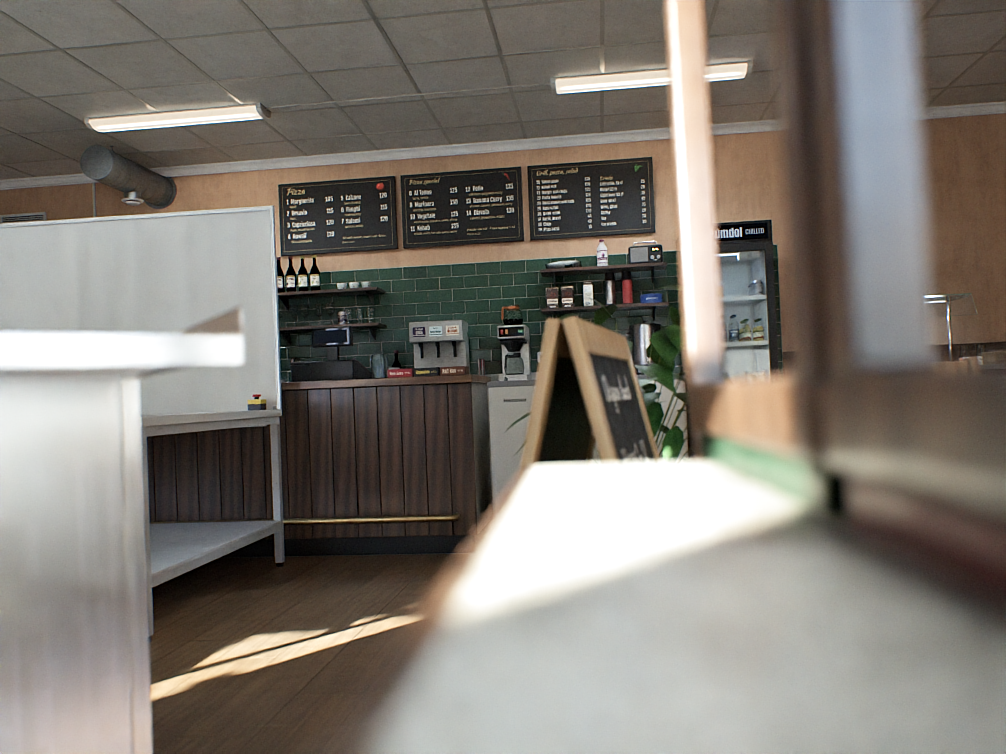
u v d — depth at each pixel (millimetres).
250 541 3676
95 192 6906
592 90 5286
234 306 4129
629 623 217
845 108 326
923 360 321
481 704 164
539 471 658
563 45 4735
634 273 6370
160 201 6753
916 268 322
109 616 1278
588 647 198
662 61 5024
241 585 3652
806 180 374
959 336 6087
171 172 6809
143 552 1308
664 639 202
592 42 4711
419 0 4131
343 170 6658
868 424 299
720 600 237
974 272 6079
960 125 6100
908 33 324
